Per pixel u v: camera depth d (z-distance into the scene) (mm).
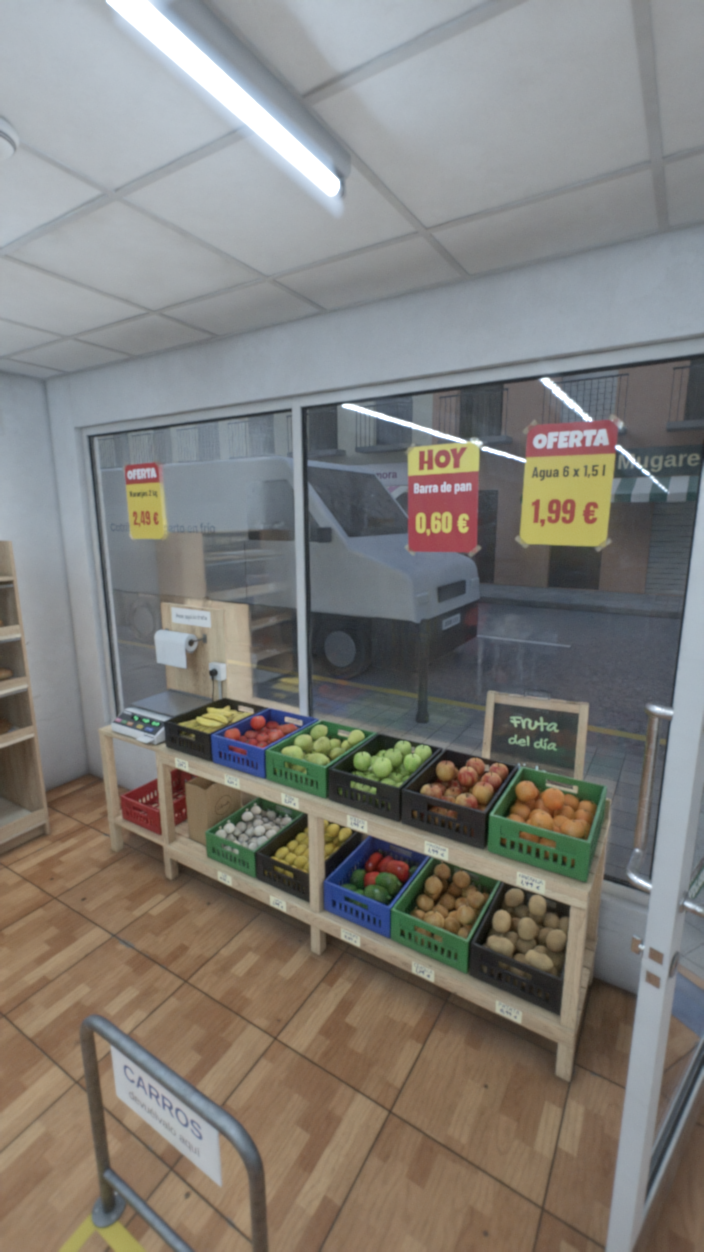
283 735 2382
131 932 2360
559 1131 1594
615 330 1701
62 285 1949
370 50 970
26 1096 1694
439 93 1069
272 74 1014
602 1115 1633
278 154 1246
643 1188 1181
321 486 6012
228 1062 1797
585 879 1609
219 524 6508
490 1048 1840
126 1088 1241
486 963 1843
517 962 1780
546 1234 1364
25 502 3269
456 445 2098
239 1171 1498
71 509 3376
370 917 2084
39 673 3450
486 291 1880
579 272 1725
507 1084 1724
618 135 1191
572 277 1737
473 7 888
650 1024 1068
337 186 1235
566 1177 1481
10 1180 1480
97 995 2050
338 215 1502
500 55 982
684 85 1052
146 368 2814
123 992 2063
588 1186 1461
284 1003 2013
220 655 2868
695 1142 1562
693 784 949
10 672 2879
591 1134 1584
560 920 2033
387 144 1215
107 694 3600
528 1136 1579
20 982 2109
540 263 1778
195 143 1208
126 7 788
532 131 1177
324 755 2148
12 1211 1414
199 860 2530
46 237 1615
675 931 1022
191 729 2444
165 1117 1169
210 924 2404
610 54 981
